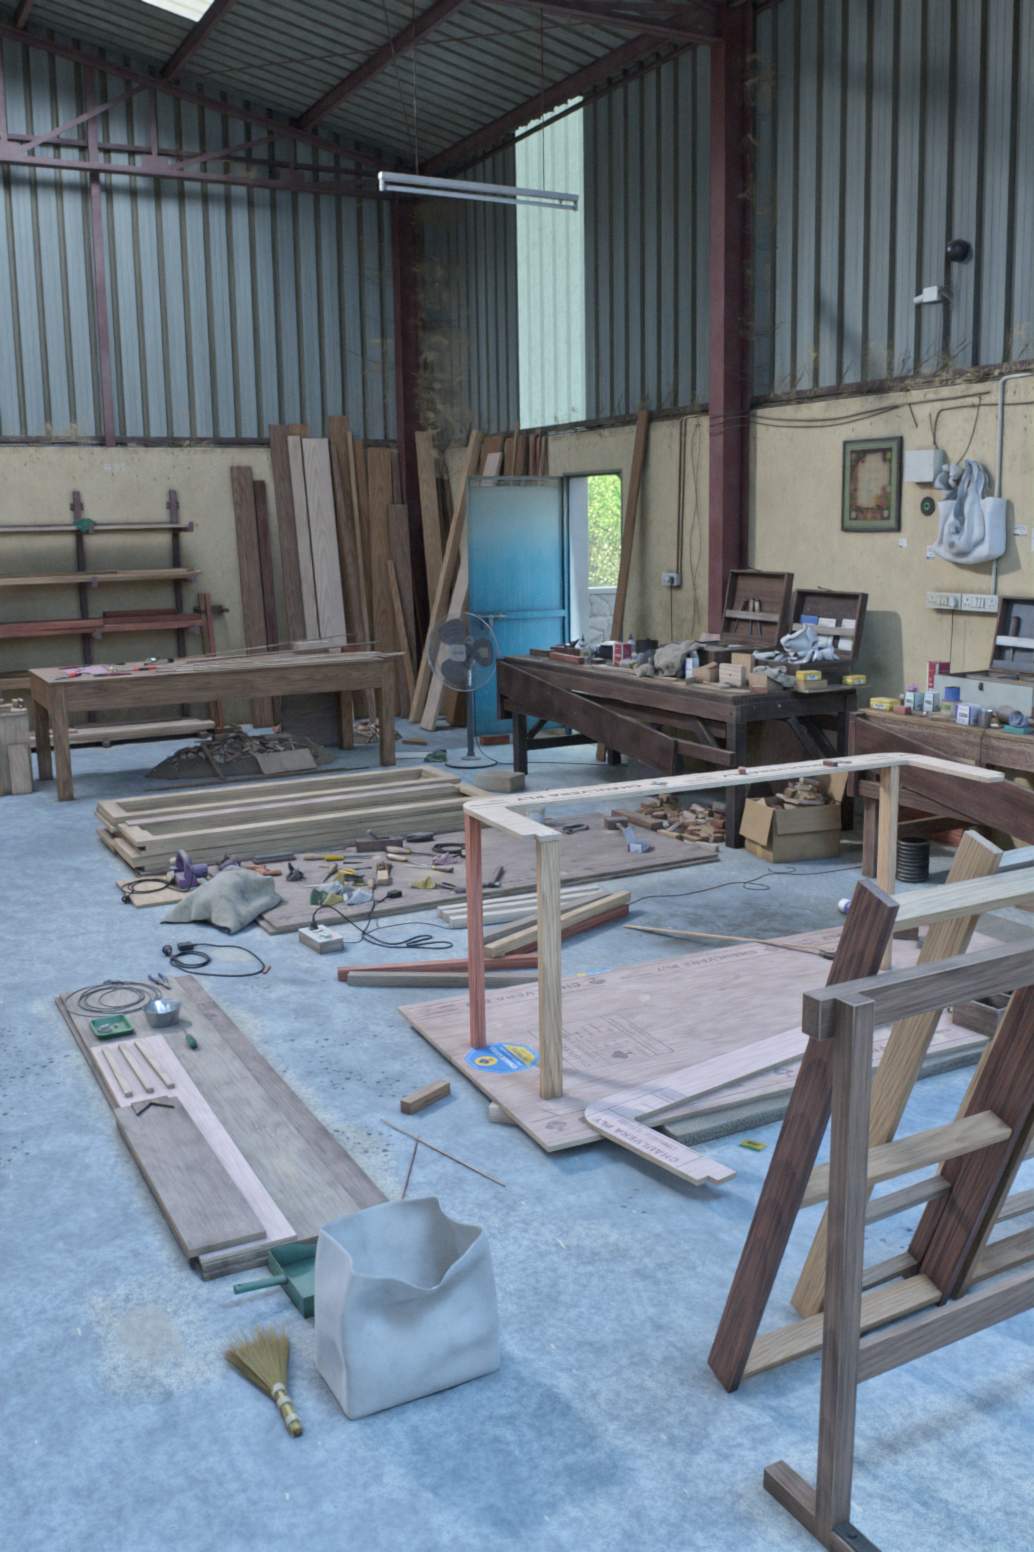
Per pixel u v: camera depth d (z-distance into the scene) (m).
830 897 6.242
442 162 11.574
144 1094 4.060
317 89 10.704
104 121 10.705
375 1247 2.874
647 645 8.967
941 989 2.219
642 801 8.440
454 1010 4.690
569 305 10.415
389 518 12.182
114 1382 2.745
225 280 11.361
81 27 10.196
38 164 10.311
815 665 7.307
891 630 7.496
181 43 10.152
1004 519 6.676
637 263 9.494
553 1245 3.267
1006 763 5.722
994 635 6.704
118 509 11.144
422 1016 4.637
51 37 10.405
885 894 2.161
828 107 7.613
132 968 5.377
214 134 11.116
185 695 8.985
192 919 5.928
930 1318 2.318
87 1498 2.404
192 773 9.444
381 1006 4.921
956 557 6.876
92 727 11.079
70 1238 3.317
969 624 6.978
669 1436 2.563
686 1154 3.555
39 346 10.726
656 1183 3.569
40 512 10.845
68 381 10.900
